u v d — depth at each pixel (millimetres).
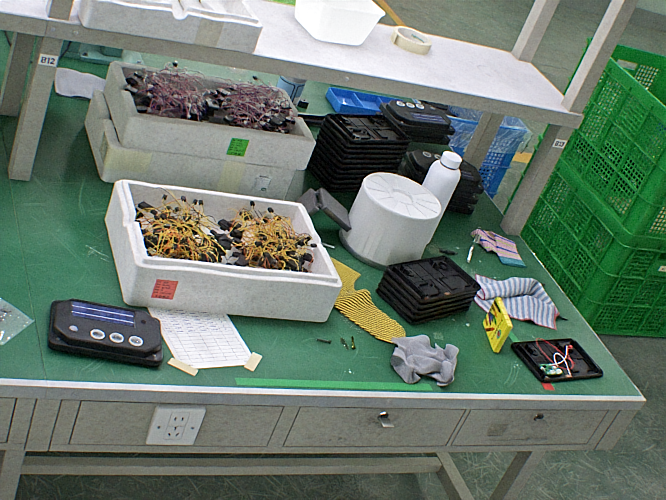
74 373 1681
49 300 1809
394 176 2361
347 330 2050
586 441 2234
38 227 1974
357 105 2953
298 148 2295
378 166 2523
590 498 3109
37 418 1670
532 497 3023
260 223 2036
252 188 2322
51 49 1941
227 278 1904
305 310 2007
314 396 1851
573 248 3914
